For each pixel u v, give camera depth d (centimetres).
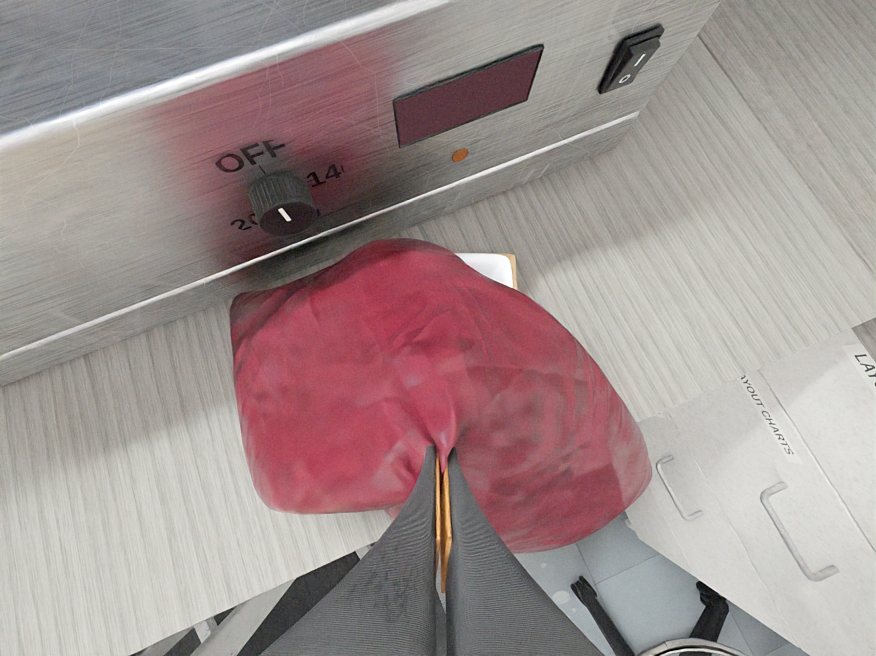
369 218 24.1
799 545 46.6
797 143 29.6
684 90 30.9
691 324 26.5
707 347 26.1
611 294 27.1
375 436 14.4
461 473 11.8
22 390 26.2
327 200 20.5
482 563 8.7
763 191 28.8
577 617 100.8
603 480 22.8
